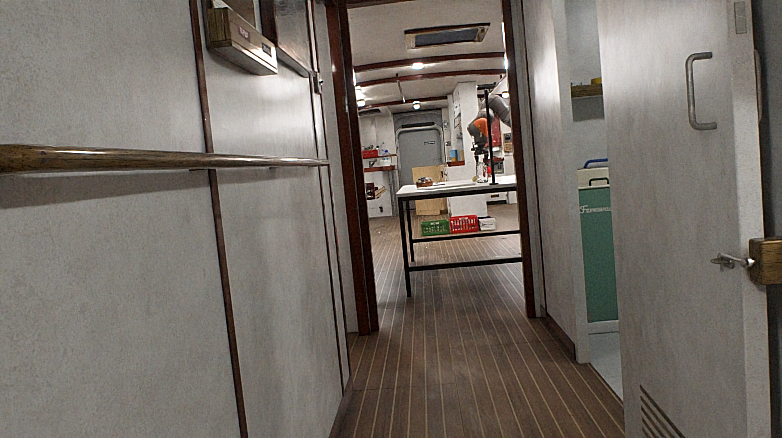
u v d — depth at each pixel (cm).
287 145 183.5
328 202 251.8
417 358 303.8
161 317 88.1
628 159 160.1
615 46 162.4
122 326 76.8
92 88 74.7
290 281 171.2
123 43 83.9
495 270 519.1
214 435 104.0
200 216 107.2
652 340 152.7
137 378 79.3
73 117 70.0
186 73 106.6
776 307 109.9
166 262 91.6
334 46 341.4
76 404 65.3
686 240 123.9
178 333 93.4
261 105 156.9
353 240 349.9
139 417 78.8
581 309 271.1
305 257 194.9
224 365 112.2
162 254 90.4
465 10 455.9
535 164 333.4
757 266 95.7
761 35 106.6
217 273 113.2
